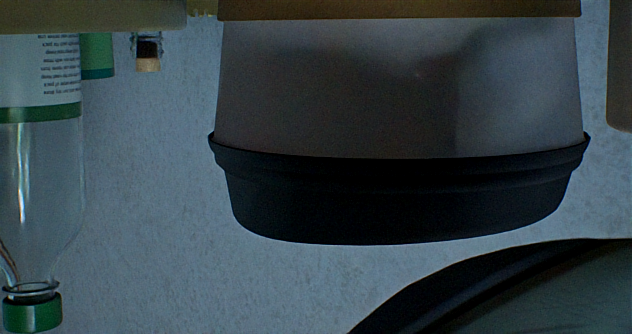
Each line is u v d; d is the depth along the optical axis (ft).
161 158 2.422
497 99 0.434
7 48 1.577
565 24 0.469
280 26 0.447
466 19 0.427
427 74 0.425
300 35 0.440
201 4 1.124
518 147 0.440
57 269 3.272
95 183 2.859
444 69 0.426
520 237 1.366
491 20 0.431
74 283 3.129
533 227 1.342
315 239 0.458
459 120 0.428
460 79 0.428
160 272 2.504
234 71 0.478
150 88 2.436
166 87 2.351
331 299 1.810
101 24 0.755
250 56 0.464
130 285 2.699
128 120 2.584
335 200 0.444
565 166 0.466
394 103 0.426
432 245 1.537
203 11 1.124
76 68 1.683
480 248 1.441
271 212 0.469
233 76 0.479
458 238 0.451
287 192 0.456
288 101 0.445
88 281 3.007
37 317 1.721
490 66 0.432
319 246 1.827
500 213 0.450
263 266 2.024
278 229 0.469
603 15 1.202
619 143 1.201
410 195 0.435
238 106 0.473
